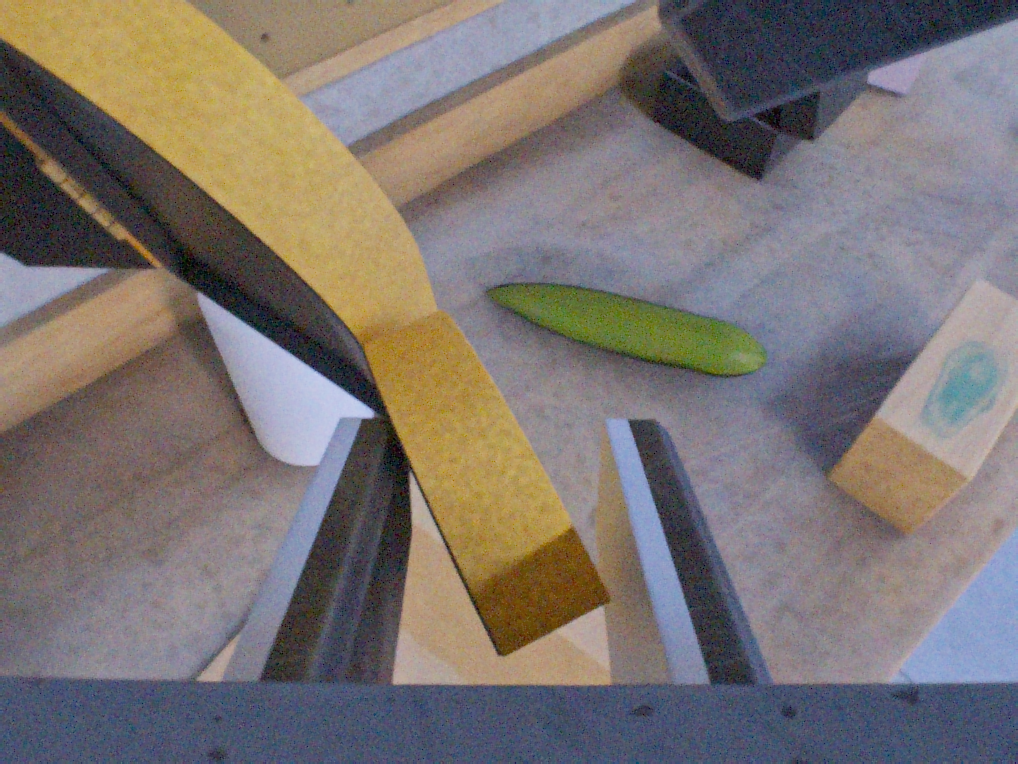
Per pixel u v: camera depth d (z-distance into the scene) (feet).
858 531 1.529
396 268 0.486
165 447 1.565
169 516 1.489
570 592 0.302
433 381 0.354
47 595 1.399
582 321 1.661
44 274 1.466
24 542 1.449
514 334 1.746
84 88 0.366
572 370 1.702
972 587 4.411
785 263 1.889
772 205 1.992
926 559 1.503
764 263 1.887
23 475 1.520
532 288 1.711
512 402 1.653
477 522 0.309
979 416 1.398
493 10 1.796
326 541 0.273
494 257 1.862
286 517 1.498
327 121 1.686
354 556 0.268
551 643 1.376
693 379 1.702
